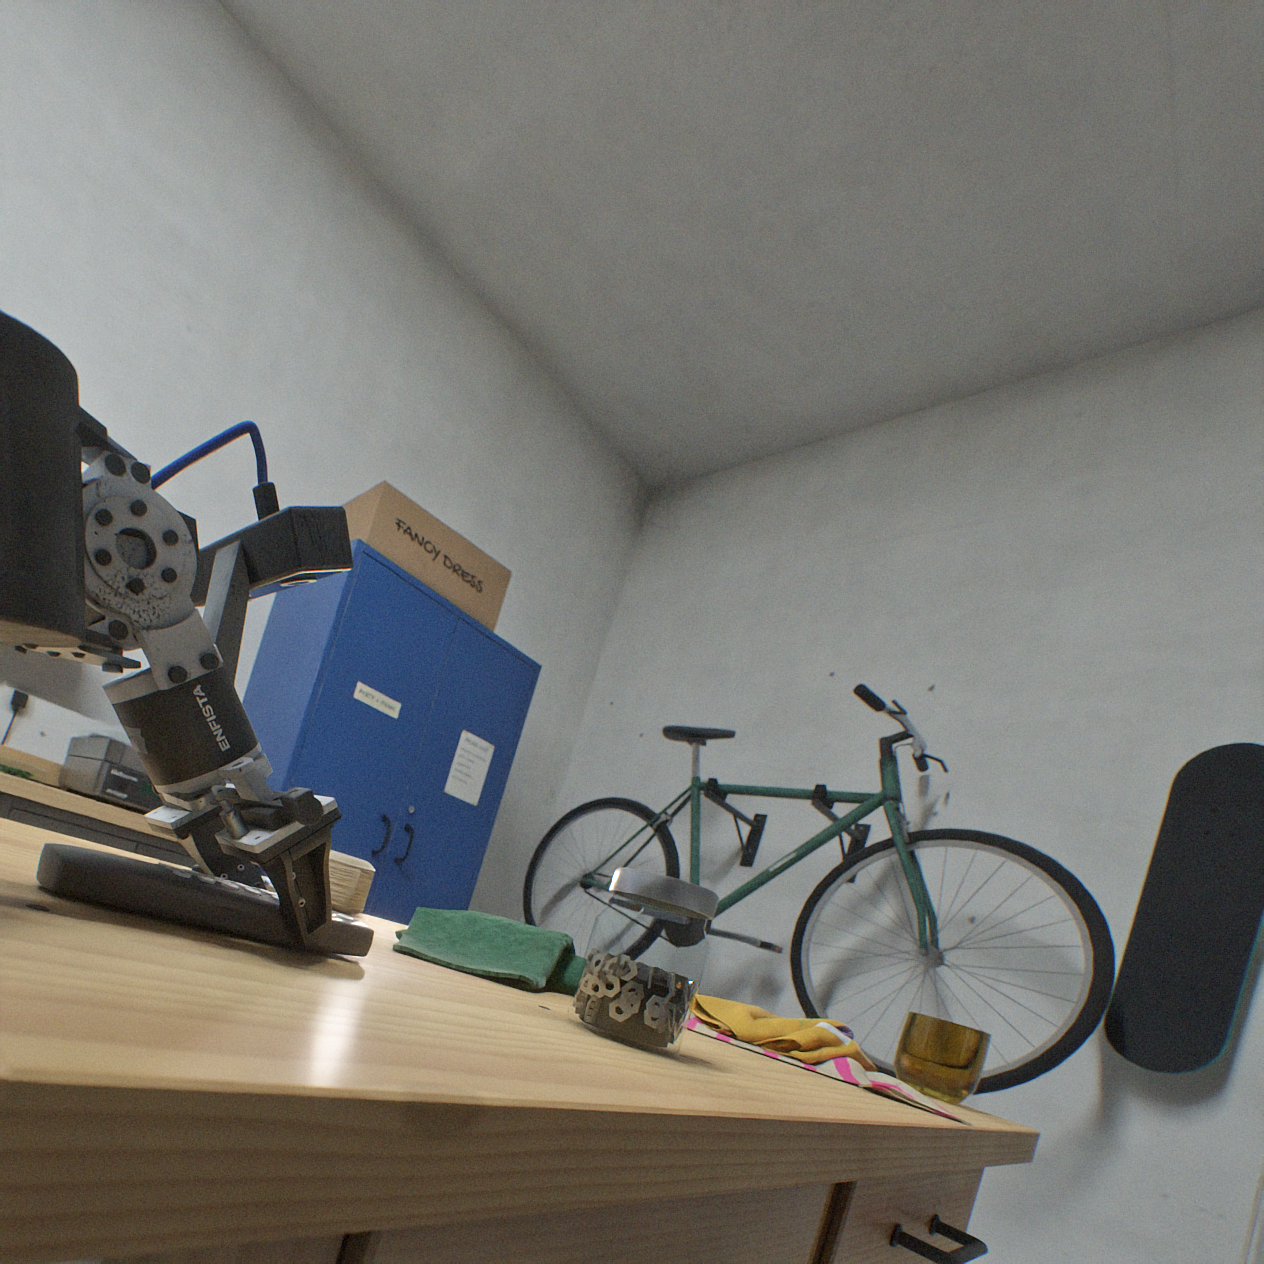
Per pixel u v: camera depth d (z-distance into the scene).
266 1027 0.196
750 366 2.488
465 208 2.236
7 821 0.688
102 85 1.763
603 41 1.723
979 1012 1.947
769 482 2.842
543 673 3.076
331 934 0.389
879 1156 0.419
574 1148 0.221
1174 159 1.623
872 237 1.970
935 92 1.633
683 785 2.805
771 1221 0.390
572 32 1.724
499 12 1.728
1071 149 1.660
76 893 0.313
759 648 2.701
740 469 2.962
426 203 2.258
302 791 0.298
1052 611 2.040
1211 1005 1.572
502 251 2.342
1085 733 1.920
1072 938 1.841
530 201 2.154
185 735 0.322
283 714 2.009
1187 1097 1.628
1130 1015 1.658
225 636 0.339
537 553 2.931
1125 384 2.039
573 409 2.914
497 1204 0.202
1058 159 1.685
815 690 2.501
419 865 2.258
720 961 2.524
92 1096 0.125
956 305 2.080
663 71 1.746
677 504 3.169
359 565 1.940
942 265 1.986
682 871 2.719
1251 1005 1.590
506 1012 0.388
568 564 3.053
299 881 0.351
